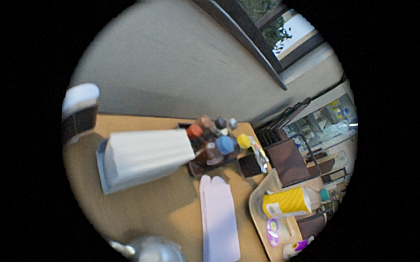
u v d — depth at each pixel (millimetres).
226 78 610
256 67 609
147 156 149
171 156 172
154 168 155
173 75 475
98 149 175
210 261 208
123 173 122
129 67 371
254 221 337
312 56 787
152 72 425
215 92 688
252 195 399
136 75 409
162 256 156
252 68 607
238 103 931
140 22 269
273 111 1515
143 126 266
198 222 250
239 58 514
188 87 571
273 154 1024
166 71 445
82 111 128
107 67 337
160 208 216
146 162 146
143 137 155
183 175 278
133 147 141
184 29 330
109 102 463
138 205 195
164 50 367
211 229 243
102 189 170
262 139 1417
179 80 510
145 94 508
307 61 813
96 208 153
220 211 279
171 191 244
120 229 161
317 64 781
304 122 1962
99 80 361
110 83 391
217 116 1013
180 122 344
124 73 382
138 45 321
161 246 157
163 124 303
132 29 276
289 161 954
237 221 320
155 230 193
